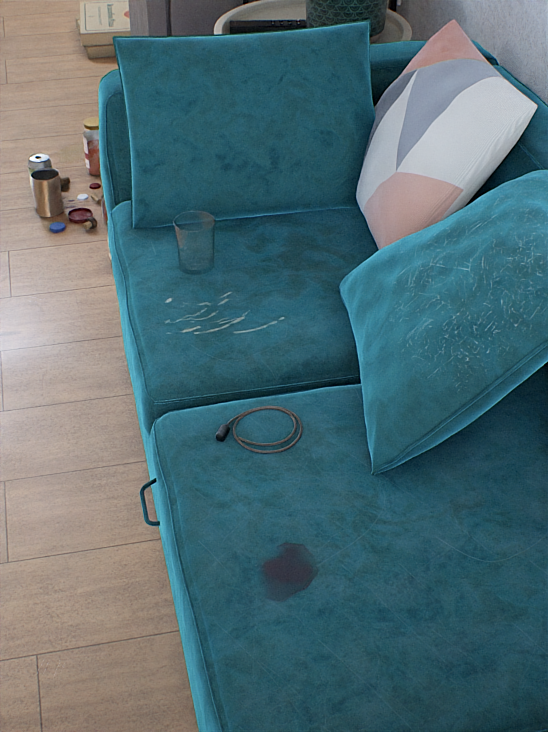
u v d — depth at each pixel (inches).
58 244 116.40
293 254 82.97
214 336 74.40
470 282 63.23
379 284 71.22
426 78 82.81
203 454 65.12
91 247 115.90
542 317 58.88
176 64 82.72
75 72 153.02
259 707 51.25
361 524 60.71
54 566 80.43
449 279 65.18
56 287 109.84
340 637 54.24
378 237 82.34
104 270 112.32
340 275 80.76
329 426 67.08
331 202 87.01
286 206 86.16
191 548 59.50
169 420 67.92
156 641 75.01
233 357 72.68
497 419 67.44
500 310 60.56
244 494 62.44
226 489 62.81
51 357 100.62
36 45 161.06
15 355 100.87
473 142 76.80
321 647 53.70
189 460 64.71
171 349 73.49
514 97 75.77
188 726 69.68
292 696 51.65
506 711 51.23
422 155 79.34
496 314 60.66
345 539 59.83
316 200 86.36
